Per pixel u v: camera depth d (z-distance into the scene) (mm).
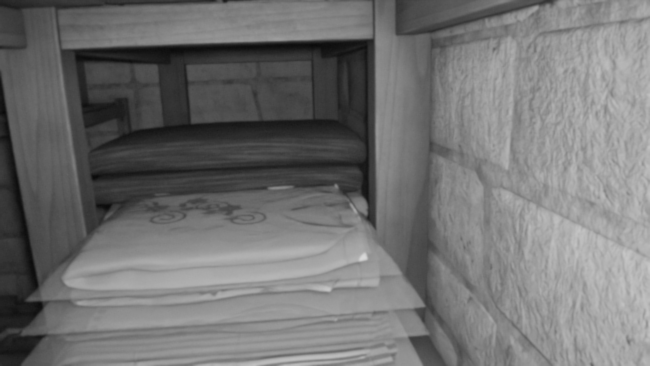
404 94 557
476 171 449
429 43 546
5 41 451
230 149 631
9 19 460
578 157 290
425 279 617
